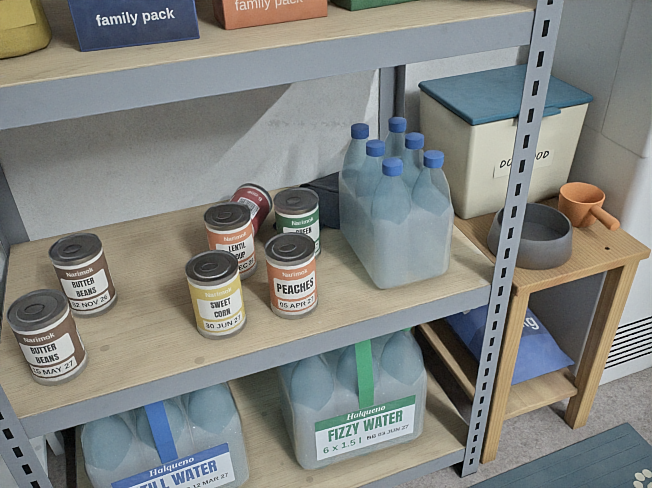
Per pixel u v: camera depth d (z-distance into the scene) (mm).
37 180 1060
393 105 1230
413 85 1229
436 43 697
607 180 1151
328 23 697
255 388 1351
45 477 838
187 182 1165
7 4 595
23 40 619
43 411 782
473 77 1189
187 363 842
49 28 656
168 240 1093
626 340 1358
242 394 1338
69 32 698
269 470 1179
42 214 1096
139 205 1155
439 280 975
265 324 902
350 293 955
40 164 1047
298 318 908
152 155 1111
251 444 1230
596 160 1167
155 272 1016
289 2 694
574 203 1100
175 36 652
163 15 637
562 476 1255
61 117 593
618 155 1111
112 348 871
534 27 730
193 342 876
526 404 1269
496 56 1263
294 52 642
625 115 1074
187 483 1065
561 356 1280
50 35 654
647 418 1373
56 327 773
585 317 1306
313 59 654
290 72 652
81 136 1046
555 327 1417
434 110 1152
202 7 775
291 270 856
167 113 1079
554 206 1192
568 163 1174
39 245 1092
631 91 1049
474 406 1132
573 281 1316
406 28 676
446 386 1468
